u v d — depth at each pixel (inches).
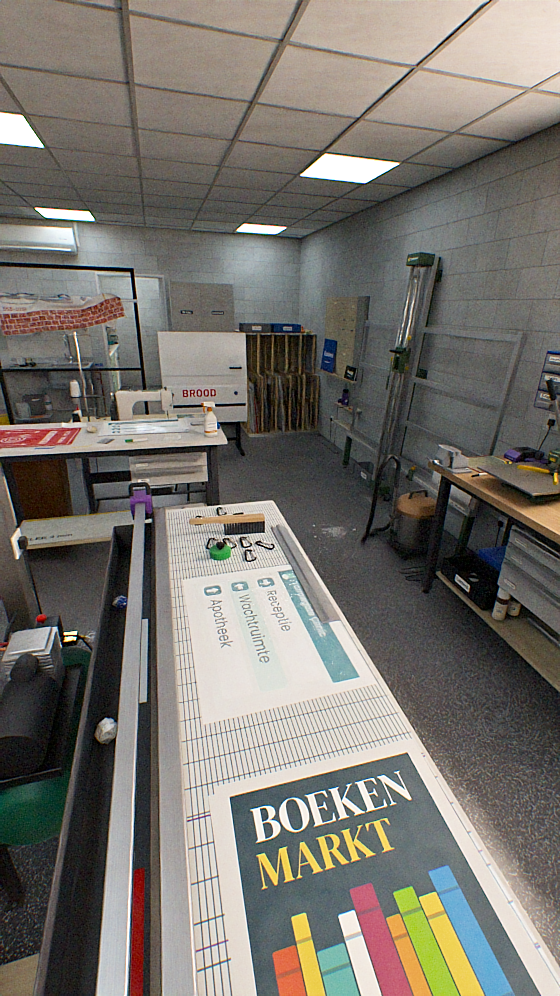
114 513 134.79
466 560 111.38
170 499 165.63
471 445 132.02
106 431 118.30
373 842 28.79
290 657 43.87
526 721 79.34
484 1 58.42
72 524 127.42
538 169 101.26
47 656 50.33
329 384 237.95
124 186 156.25
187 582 55.27
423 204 143.97
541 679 88.57
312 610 50.78
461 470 95.49
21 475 133.86
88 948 28.56
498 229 114.35
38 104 92.77
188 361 199.89
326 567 124.89
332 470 199.97
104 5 61.21
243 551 62.62
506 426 117.86
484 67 74.13
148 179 146.09
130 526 73.01
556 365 91.53
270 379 261.89
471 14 61.05
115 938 21.61
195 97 87.80
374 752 34.65
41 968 24.38
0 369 185.40
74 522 128.61
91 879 31.99
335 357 221.24
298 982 22.71
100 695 47.01
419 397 156.28
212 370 204.25
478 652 95.17
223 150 117.33
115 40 69.41
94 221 225.55
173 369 199.38
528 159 103.61
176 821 28.81
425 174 133.07
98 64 76.57
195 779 32.34
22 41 70.34
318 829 29.42
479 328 124.32
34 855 58.20
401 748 35.03
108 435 115.07
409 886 26.63
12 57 75.05
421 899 26.06
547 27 63.33
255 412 244.33
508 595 91.92
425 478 143.03
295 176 138.19
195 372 202.49
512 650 96.00
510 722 79.06
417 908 25.66
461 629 101.94
